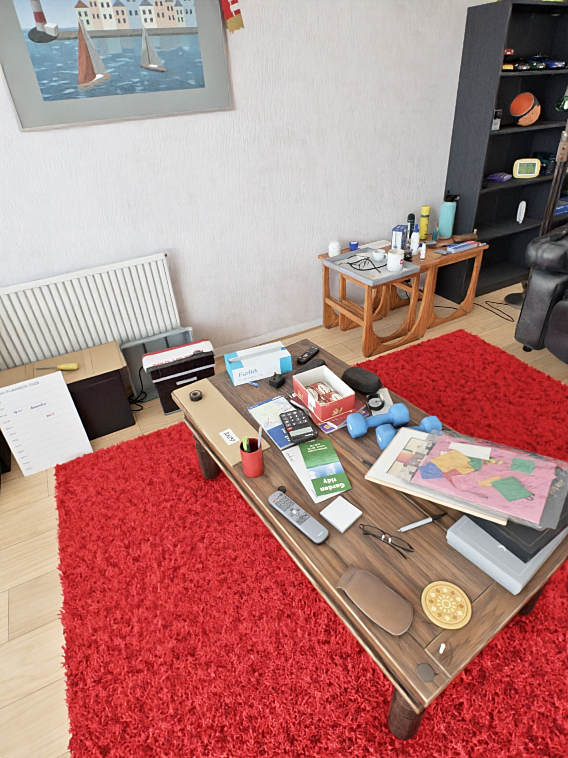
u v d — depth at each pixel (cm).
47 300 191.1
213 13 173.4
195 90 184.4
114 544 151.2
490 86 227.6
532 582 90.4
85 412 194.6
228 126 199.2
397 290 302.5
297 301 266.8
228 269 234.7
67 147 174.3
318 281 266.9
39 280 185.7
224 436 134.6
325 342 267.0
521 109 256.4
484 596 88.7
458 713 104.2
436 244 265.7
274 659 117.9
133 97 175.2
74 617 132.0
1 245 180.1
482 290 306.2
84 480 179.9
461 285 290.9
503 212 312.1
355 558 98.1
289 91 204.0
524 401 203.0
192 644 122.4
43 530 162.4
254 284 246.8
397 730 99.1
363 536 102.7
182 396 153.9
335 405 134.2
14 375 190.2
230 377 163.3
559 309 207.1
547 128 280.1
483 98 233.4
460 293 294.0
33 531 162.3
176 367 203.4
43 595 140.5
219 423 140.1
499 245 327.8
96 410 196.8
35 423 181.9
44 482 183.3
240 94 194.8
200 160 200.8
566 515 92.7
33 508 171.7
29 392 177.1
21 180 172.4
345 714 107.1
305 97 208.9
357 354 253.0
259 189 220.9
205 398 152.0
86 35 158.4
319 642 121.9
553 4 216.1
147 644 123.3
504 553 91.1
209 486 173.6
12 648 126.8
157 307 217.0
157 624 128.9
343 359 249.4
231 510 161.1
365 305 228.8
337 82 212.4
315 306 275.3
